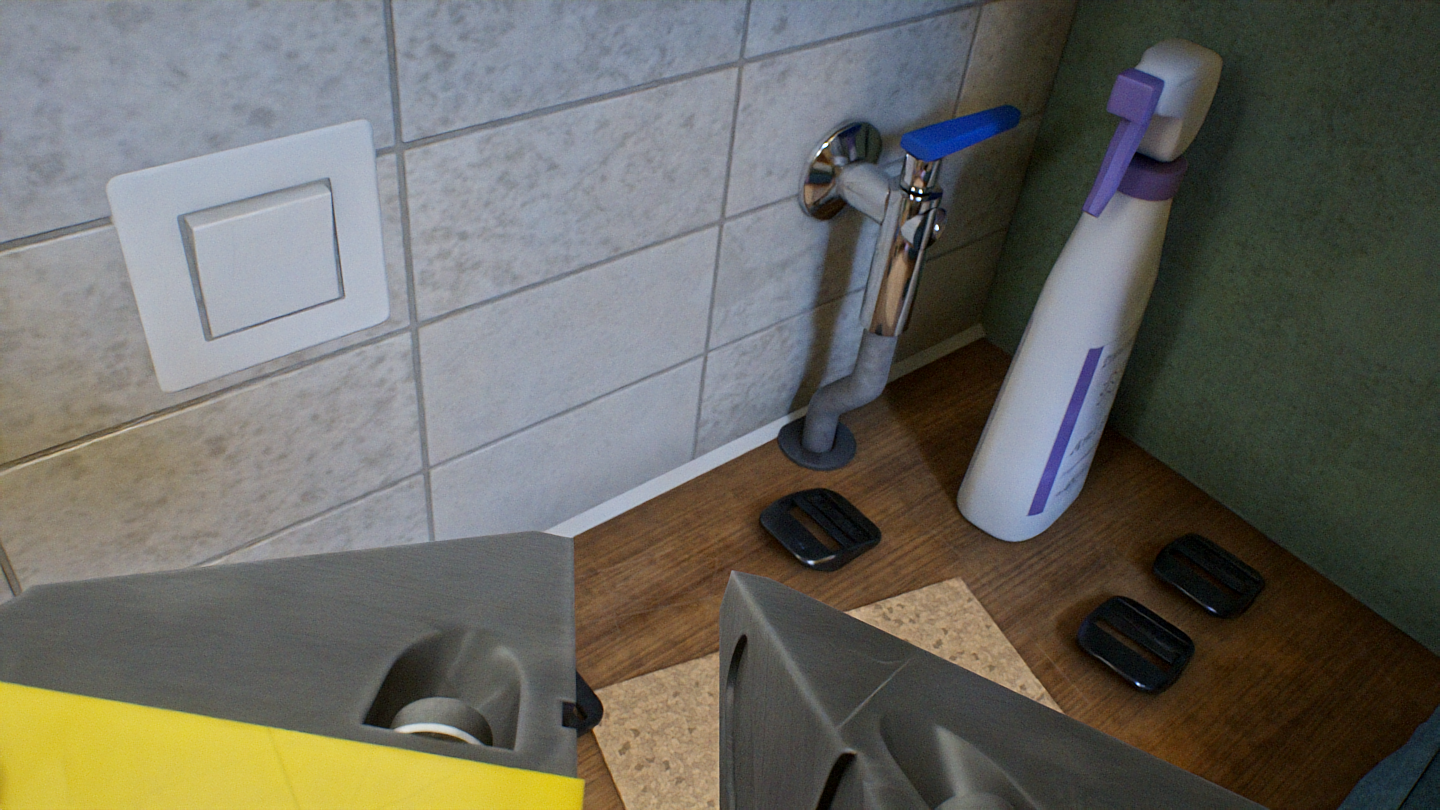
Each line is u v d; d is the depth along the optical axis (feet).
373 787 0.165
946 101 1.916
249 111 1.156
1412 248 1.732
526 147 1.406
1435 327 1.747
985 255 2.298
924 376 2.323
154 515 1.359
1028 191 2.234
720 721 0.362
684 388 1.897
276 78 1.154
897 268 1.763
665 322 1.768
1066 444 1.883
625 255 1.634
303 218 1.242
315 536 1.547
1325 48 1.725
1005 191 2.206
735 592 0.384
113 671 0.189
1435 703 1.850
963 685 0.313
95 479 1.280
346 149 1.246
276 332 1.320
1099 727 1.738
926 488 2.081
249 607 0.238
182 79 1.096
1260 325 1.964
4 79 0.999
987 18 1.859
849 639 0.336
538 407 1.690
